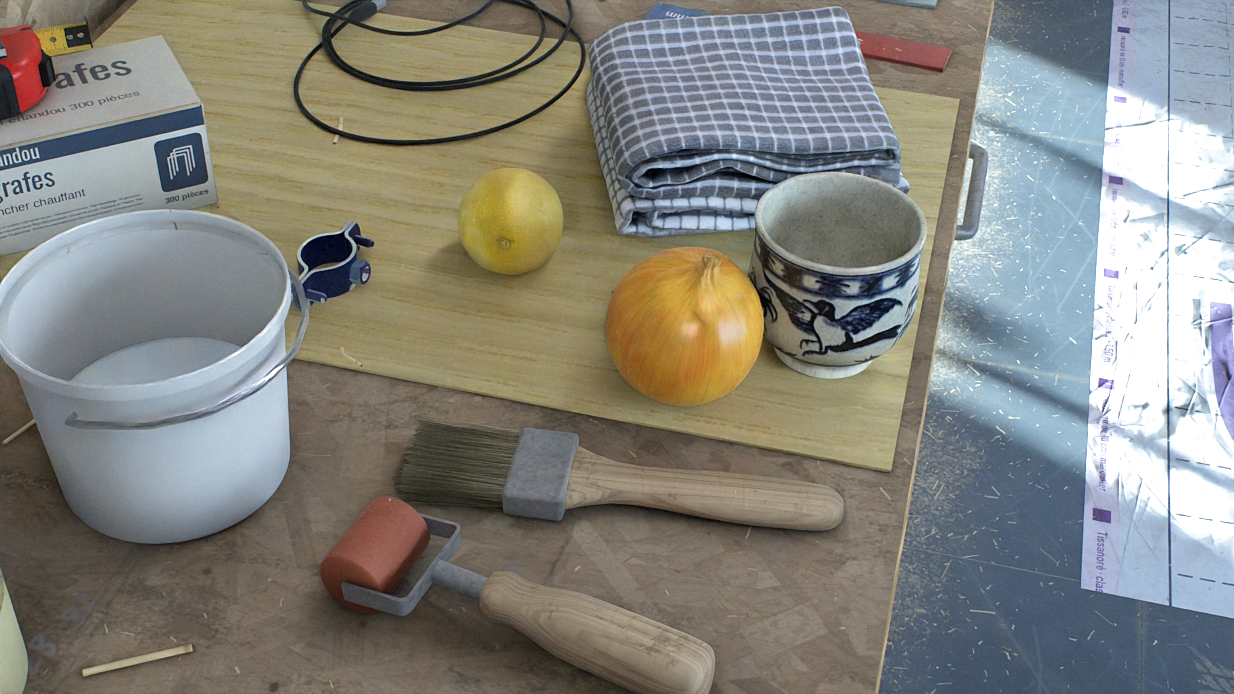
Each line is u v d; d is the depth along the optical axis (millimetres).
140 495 742
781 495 780
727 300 802
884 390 861
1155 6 2935
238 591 745
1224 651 1772
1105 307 2242
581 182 1007
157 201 960
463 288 921
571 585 753
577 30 1163
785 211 869
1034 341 2182
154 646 720
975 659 1756
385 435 829
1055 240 2364
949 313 2225
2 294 743
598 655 692
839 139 937
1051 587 1839
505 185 895
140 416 707
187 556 762
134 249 796
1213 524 1919
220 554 763
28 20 1095
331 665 713
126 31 1143
